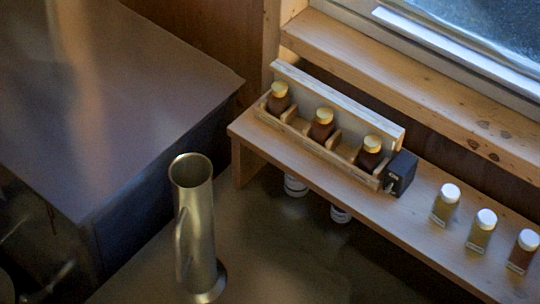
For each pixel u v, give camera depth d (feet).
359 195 3.183
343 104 3.226
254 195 3.749
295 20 3.644
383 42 3.521
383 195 3.192
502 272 2.928
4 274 4.961
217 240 3.521
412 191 3.221
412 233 3.046
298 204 3.724
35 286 6.332
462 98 3.279
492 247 3.019
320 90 3.287
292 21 3.635
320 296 3.326
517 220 3.137
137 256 3.421
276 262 3.449
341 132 3.330
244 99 4.694
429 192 3.224
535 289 2.877
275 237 3.558
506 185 3.580
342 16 3.609
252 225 3.604
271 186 3.803
